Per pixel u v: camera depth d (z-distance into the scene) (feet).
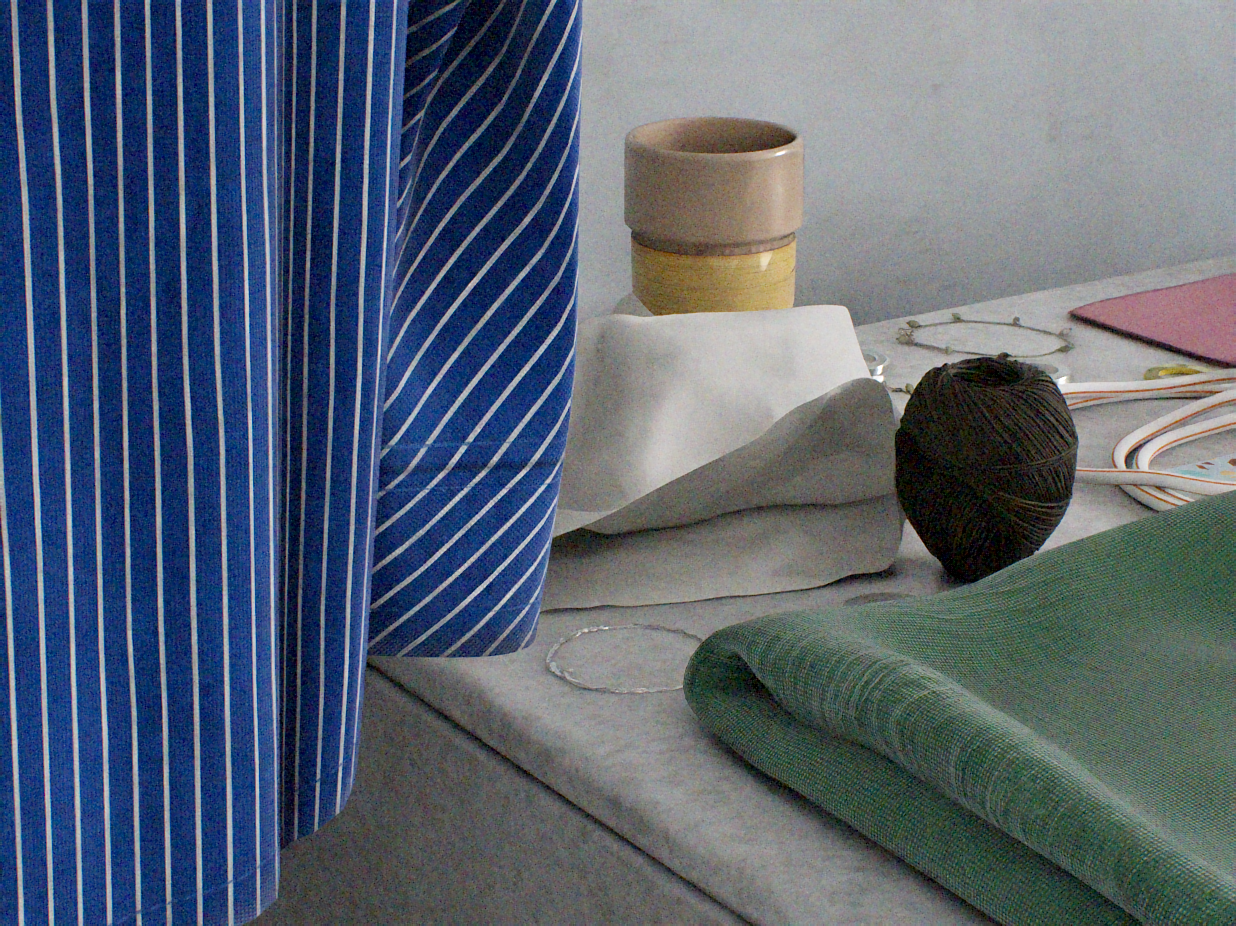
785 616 3.238
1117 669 3.310
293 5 2.531
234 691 2.646
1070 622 3.404
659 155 4.231
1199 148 5.826
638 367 3.950
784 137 4.377
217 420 2.561
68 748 2.591
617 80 5.034
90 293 2.506
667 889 3.118
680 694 3.390
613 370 3.972
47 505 2.526
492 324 2.750
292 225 2.590
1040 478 3.622
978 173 5.531
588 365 3.996
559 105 2.675
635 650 3.513
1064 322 4.819
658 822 3.114
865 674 3.058
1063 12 5.540
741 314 4.019
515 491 2.760
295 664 2.710
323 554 2.671
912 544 3.851
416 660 3.523
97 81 2.463
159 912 2.686
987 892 2.837
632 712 3.342
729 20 5.128
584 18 4.965
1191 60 5.751
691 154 4.211
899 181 5.432
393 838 3.653
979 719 2.917
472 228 2.742
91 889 2.640
